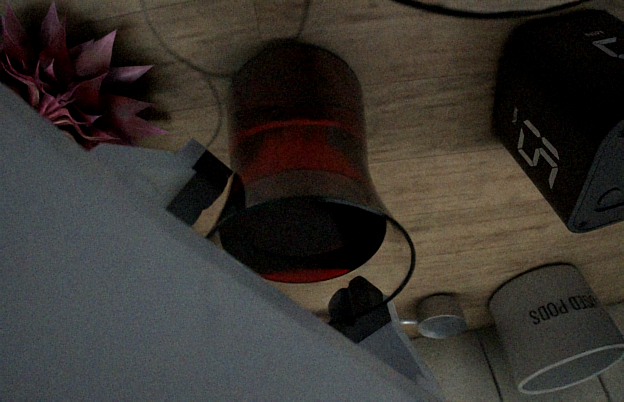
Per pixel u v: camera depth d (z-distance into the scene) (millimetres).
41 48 118
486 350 304
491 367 293
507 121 146
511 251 237
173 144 163
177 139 161
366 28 131
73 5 117
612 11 124
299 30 130
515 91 132
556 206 124
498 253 238
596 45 108
